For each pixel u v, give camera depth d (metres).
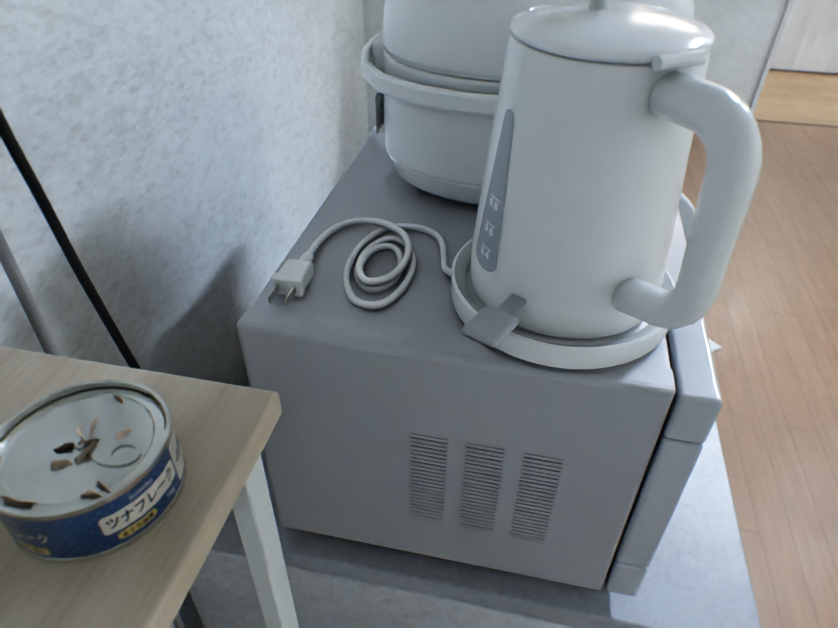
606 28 0.319
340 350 0.423
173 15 0.587
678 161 0.349
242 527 0.402
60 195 0.479
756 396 2.242
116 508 0.257
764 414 2.175
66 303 0.502
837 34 4.925
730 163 0.281
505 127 0.358
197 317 0.707
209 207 0.699
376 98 0.556
